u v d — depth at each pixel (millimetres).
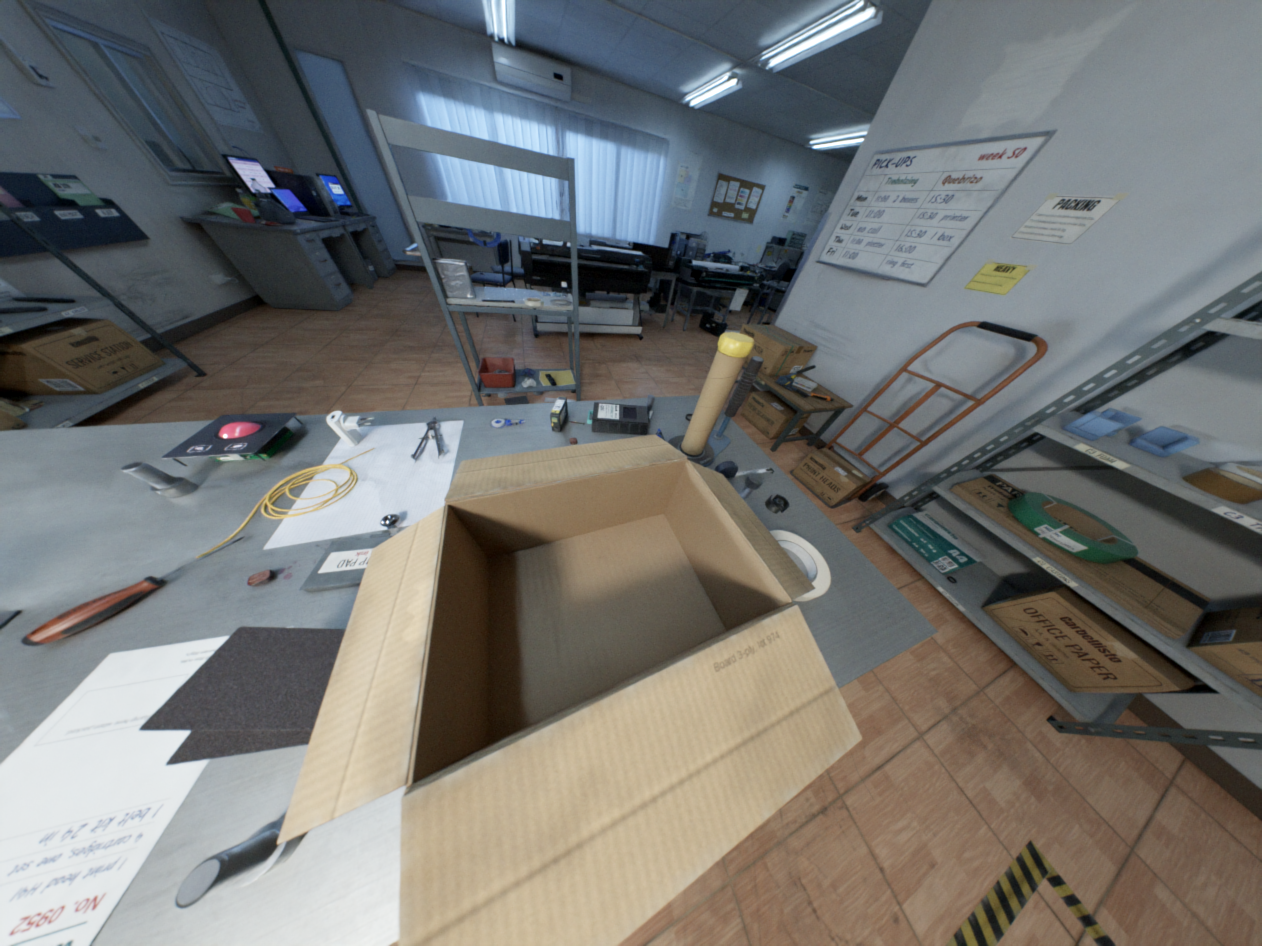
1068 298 1075
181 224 2213
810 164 5130
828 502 1705
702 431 571
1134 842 811
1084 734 935
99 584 317
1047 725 1000
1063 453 1134
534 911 137
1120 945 677
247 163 2570
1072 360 1086
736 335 449
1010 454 1246
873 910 667
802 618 243
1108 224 982
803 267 2069
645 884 150
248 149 2885
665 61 3084
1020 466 1244
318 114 3275
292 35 2898
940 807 810
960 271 1331
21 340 1241
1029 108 1096
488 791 151
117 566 333
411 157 3710
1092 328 1038
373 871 210
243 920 191
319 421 562
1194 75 830
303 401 1767
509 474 331
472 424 621
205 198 2414
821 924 644
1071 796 867
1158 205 901
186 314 2159
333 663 234
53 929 180
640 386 2561
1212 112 815
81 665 269
